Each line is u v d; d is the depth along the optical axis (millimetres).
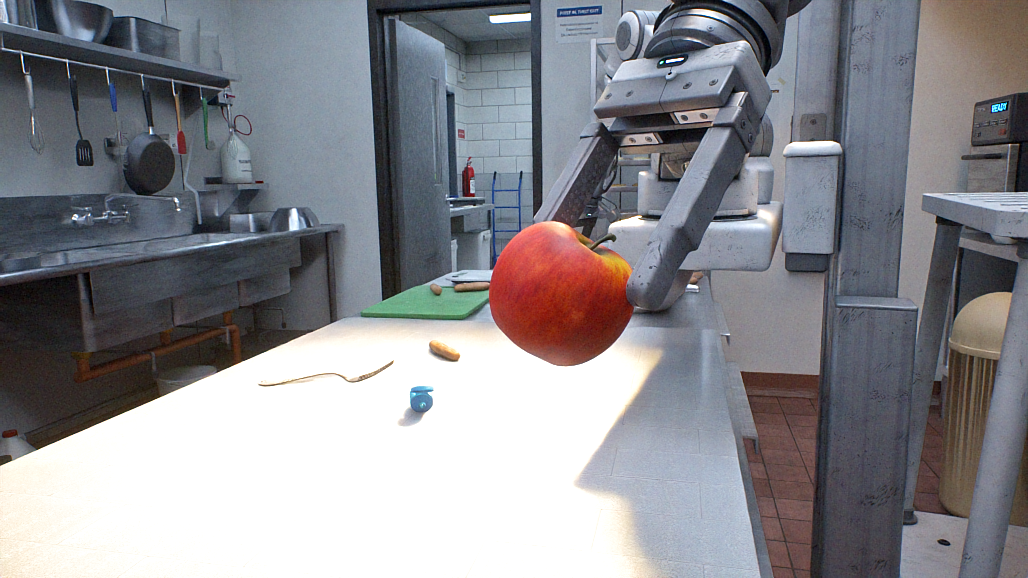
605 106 391
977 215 740
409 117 4331
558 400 897
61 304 2455
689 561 524
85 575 523
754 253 712
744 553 534
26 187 2850
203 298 3018
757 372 3714
